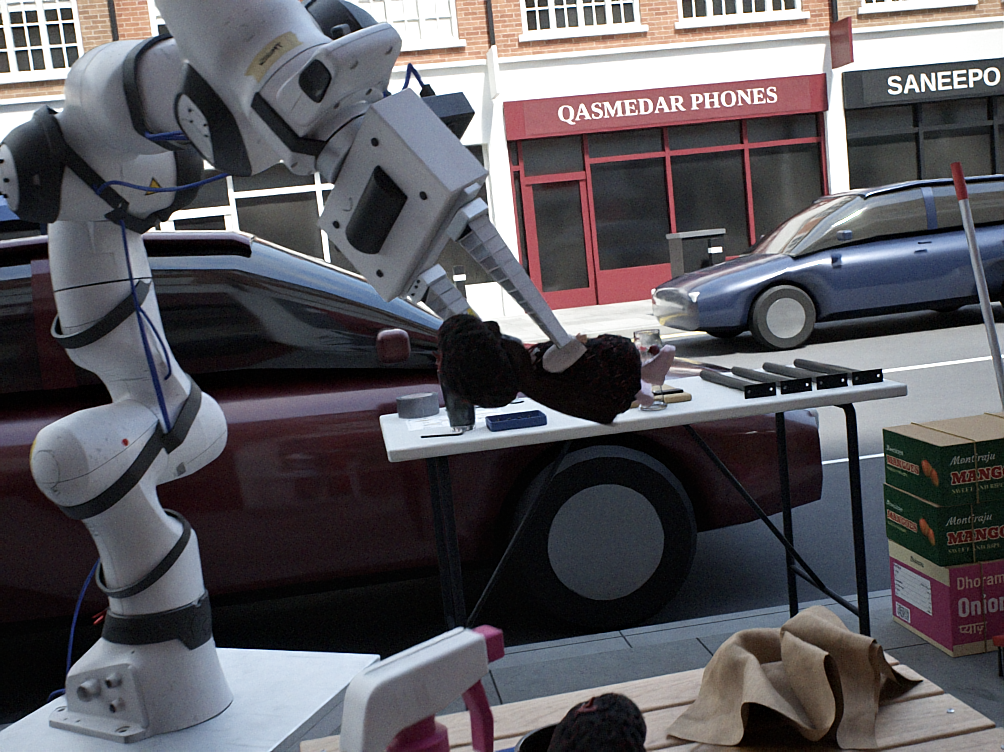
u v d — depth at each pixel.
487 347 0.718
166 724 1.268
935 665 2.753
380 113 0.724
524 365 0.740
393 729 0.544
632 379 0.758
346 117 0.763
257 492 3.282
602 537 3.457
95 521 1.233
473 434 2.424
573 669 2.968
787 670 0.995
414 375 3.496
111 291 1.231
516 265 0.741
